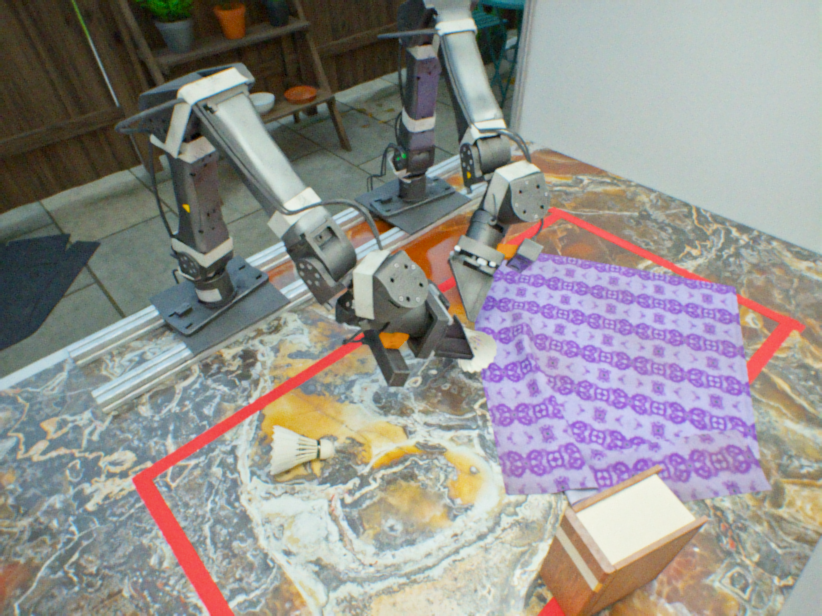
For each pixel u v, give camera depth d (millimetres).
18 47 2196
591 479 674
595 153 1265
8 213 2563
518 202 697
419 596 596
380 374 833
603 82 1163
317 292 643
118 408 804
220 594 605
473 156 741
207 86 549
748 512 652
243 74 583
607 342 863
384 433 753
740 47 940
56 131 2411
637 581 553
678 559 615
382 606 589
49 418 795
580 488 678
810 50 870
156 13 2218
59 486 712
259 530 658
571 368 826
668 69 1048
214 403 804
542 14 1193
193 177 677
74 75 2382
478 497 678
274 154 598
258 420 778
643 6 1027
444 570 615
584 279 979
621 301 932
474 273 780
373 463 719
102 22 2306
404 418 771
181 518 673
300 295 947
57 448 756
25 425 788
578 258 1027
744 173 1037
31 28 2199
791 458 702
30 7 2163
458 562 621
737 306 912
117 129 558
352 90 3550
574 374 817
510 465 708
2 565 639
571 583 532
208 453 740
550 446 716
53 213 2548
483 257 742
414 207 1108
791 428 735
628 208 1146
